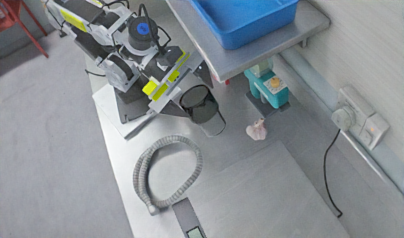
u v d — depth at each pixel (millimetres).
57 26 793
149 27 603
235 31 510
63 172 1834
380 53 479
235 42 538
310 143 792
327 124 765
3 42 2707
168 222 714
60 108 2207
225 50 563
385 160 601
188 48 1111
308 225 616
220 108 917
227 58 549
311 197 656
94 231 1550
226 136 851
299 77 833
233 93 945
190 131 881
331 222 610
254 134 803
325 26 578
